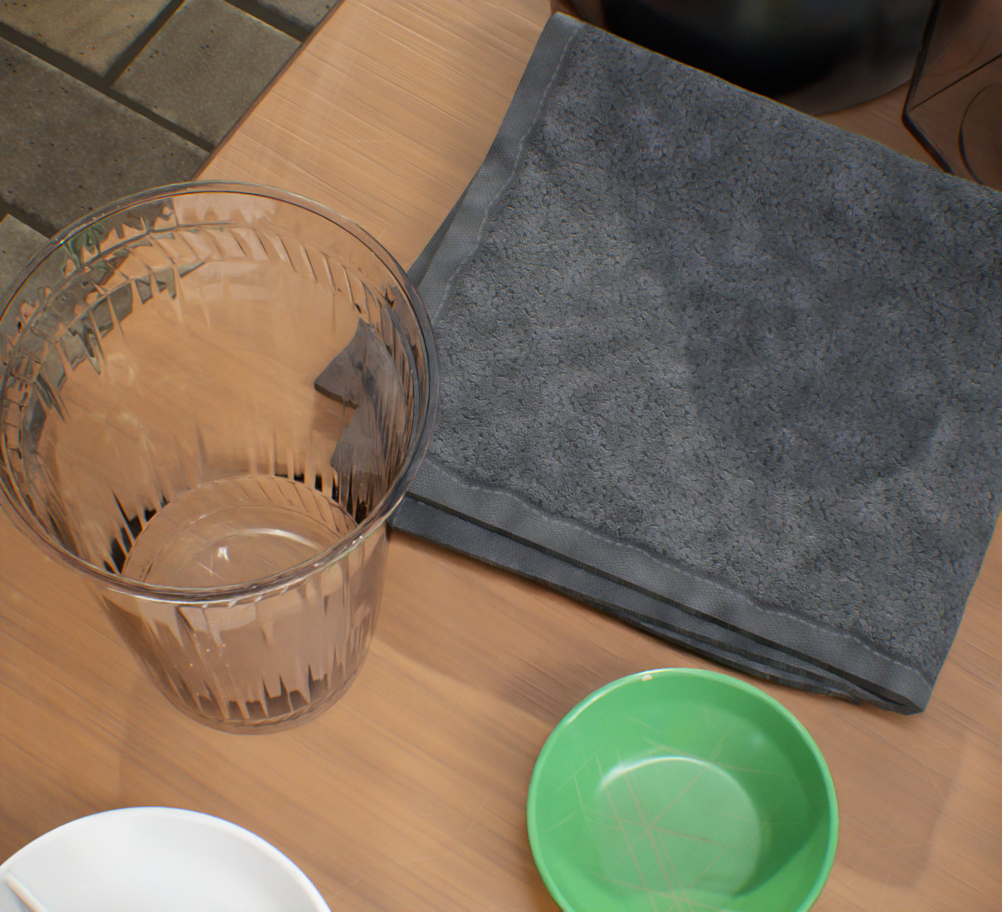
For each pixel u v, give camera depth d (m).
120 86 1.597
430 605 0.632
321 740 0.616
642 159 0.667
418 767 0.613
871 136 0.695
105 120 1.585
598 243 0.660
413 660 0.626
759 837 0.602
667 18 0.672
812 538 0.623
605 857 0.600
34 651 0.626
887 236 0.656
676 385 0.642
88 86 1.599
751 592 0.617
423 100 0.699
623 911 0.592
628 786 0.608
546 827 0.590
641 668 0.625
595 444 0.634
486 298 0.652
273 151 0.691
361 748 0.615
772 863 0.597
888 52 0.678
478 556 0.627
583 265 0.657
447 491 0.629
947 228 0.651
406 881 0.601
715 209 0.662
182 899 0.590
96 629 0.628
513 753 0.615
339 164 0.689
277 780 0.612
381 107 0.698
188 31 1.616
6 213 1.557
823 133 0.663
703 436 0.635
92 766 0.613
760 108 0.666
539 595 0.634
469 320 0.649
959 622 0.619
